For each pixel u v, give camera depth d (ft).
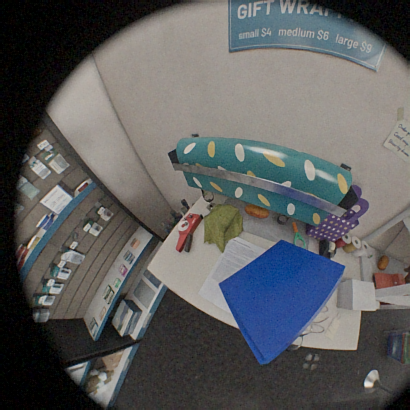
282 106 0.727
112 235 2.010
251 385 1.631
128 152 1.794
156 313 2.806
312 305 0.571
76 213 0.984
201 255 1.431
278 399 1.233
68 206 0.597
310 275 0.786
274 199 1.140
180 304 3.161
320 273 0.758
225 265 1.370
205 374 1.792
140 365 1.450
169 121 1.158
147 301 2.599
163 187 3.017
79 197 0.748
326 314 0.984
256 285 0.908
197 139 0.965
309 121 0.744
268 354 0.396
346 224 1.122
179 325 2.718
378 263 1.265
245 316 0.672
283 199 1.089
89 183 0.915
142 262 3.286
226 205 1.701
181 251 1.413
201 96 0.807
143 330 2.182
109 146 1.270
